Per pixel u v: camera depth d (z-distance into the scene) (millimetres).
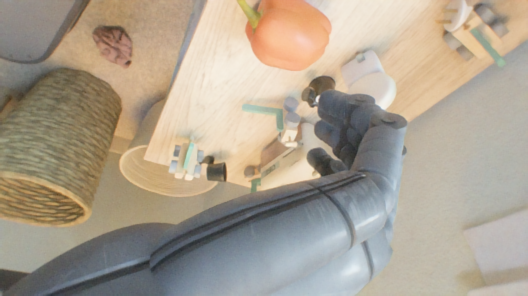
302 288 60
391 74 396
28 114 926
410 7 321
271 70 388
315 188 63
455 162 404
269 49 282
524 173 331
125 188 1334
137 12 941
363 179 66
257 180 572
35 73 1130
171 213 1380
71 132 951
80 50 1051
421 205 430
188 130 484
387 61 379
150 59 1087
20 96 1225
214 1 313
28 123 898
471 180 379
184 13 946
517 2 319
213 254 50
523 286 276
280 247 53
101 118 1089
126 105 1277
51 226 1051
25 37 740
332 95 111
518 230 309
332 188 63
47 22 709
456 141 412
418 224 425
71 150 926
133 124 1378
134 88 1199
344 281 65
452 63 383
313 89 373
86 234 1153
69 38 1012
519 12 328
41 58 792
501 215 338
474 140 391
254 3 315
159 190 1321
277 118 417
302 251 55
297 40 271
